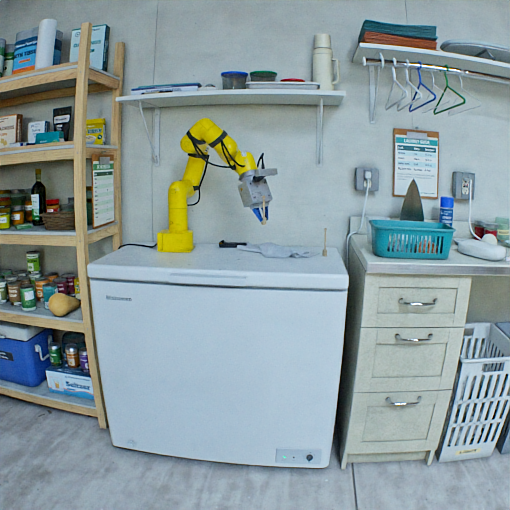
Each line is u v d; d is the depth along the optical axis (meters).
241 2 1.841
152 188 2.064
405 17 1.757
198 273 1.491
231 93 1.646
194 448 1.641
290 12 1.825
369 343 1.477
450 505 1.289
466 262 1.383
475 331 1.834
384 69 1.826
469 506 1.256
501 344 1.671
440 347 1.456
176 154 2.020
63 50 1.983
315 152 1.942
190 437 1.632
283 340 1.504
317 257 1.698
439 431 1.511
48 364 2.093
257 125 1.950
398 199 1.933
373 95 1.854
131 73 1.969
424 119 1.846
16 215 1.897
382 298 1.450
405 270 1.384
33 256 2.043
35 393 1.901
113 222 1.969
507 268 1.334
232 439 1.609
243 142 1.972
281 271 1.475
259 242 2.050
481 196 1.874
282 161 1.968
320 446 1.571
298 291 1.465
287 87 1.648
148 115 2.000
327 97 1.670
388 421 1.535
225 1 1.849
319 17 1.814
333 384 1.514
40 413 1.920
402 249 1.454
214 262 1.599
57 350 1.937
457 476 1.457
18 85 1.613
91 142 1.939
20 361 1.924
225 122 1.965
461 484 1.400
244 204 1.659
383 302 1.452
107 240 2.143
